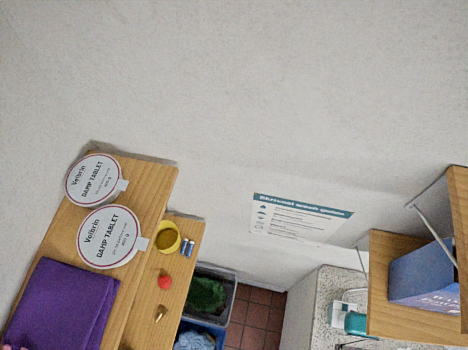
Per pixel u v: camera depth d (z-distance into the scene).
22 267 0.485
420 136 0.387
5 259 0.442
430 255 0.487
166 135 0.544
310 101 0.384
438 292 0.446
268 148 0.503
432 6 0.237
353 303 1.009
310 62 0.330
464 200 0.383
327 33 0.293
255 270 1.520
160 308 0.775
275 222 0.813
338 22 0.279
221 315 1.854
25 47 0.411
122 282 0.490
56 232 0.538
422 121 0.362
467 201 0.382
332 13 0.273
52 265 0.488
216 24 0.315
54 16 0.349
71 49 0.397
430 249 0.493
